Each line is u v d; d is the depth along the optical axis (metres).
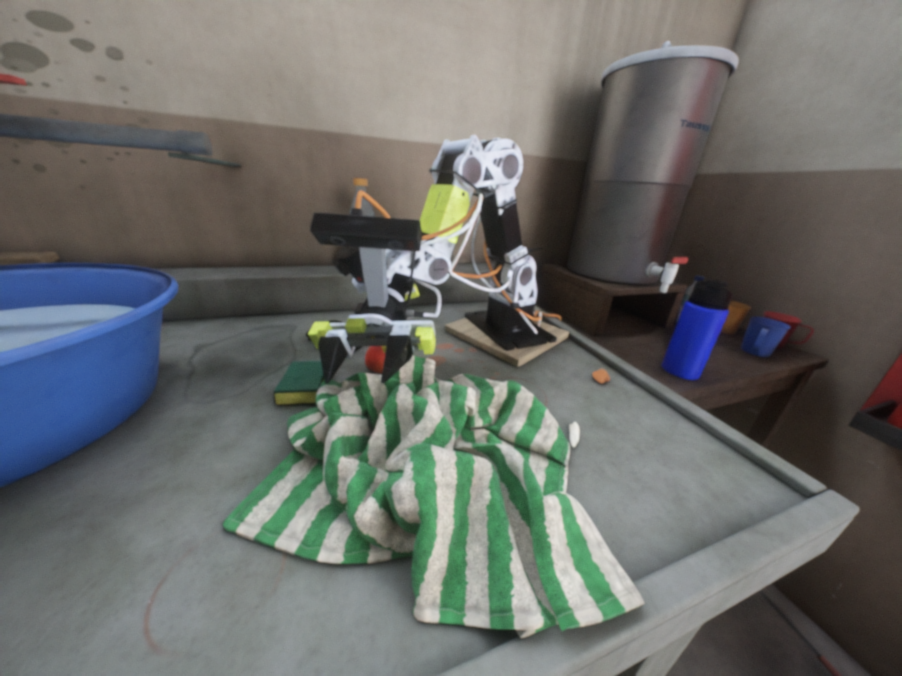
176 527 0.272
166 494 0.299
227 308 0.675
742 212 0.972
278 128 0.676
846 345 0.789
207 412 0.406
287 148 0.695
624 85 0.703
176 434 0.369
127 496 0.295
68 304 0.472
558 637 0.209
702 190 1.073
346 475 0.281
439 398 0.381
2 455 0.279
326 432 0.331
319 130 0.701
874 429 0.651
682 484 0.347
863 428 0.665
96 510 0.281
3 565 0.239
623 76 0.703
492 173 0.465
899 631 0.745
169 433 0.369
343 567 0.252
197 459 0.338
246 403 0.426
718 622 0.874
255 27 0.604
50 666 0.192
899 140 0.692
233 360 0.524
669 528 0.299
